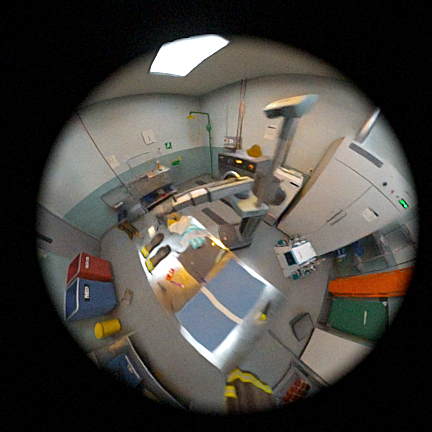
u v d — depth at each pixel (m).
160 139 1.456
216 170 2.921
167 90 0.641
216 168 2.850
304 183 1.347
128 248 1.381
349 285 0.664
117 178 1.219
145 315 0.756
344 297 0.681
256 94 0.718
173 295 0.455
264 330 0.342
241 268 0.597
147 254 0.588
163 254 0.604
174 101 0.962
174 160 2.135
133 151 1.180
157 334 0.627
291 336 0.659
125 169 1.269
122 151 0.993
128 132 0.843
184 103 1.123
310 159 1.009
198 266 0.595
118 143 0.830
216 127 1.698
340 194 0.623
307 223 1.201
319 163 0.938
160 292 0.451
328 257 1.414
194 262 0.610
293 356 0.192
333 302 0.734
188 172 2.787
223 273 0.572
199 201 0.532
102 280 0.707
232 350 0.270
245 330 0.350
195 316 0.390
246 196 0.707
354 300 0.491
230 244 1.345
